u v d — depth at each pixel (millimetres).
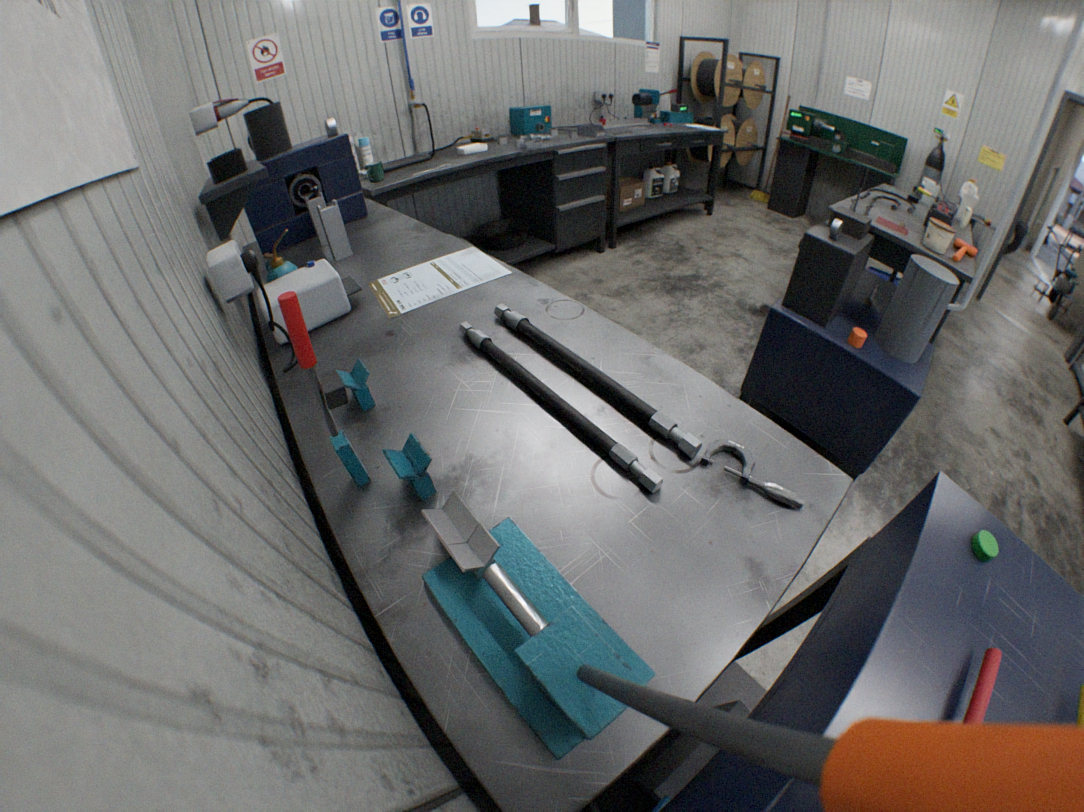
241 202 712
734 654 335
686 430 541
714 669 328
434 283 877
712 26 2873
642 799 670
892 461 1464
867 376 1150
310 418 598
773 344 1434
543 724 297
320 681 224
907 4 1619
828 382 1299
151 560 128
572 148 2175
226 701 120
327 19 1407
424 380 643
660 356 654
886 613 240
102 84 183
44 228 105
